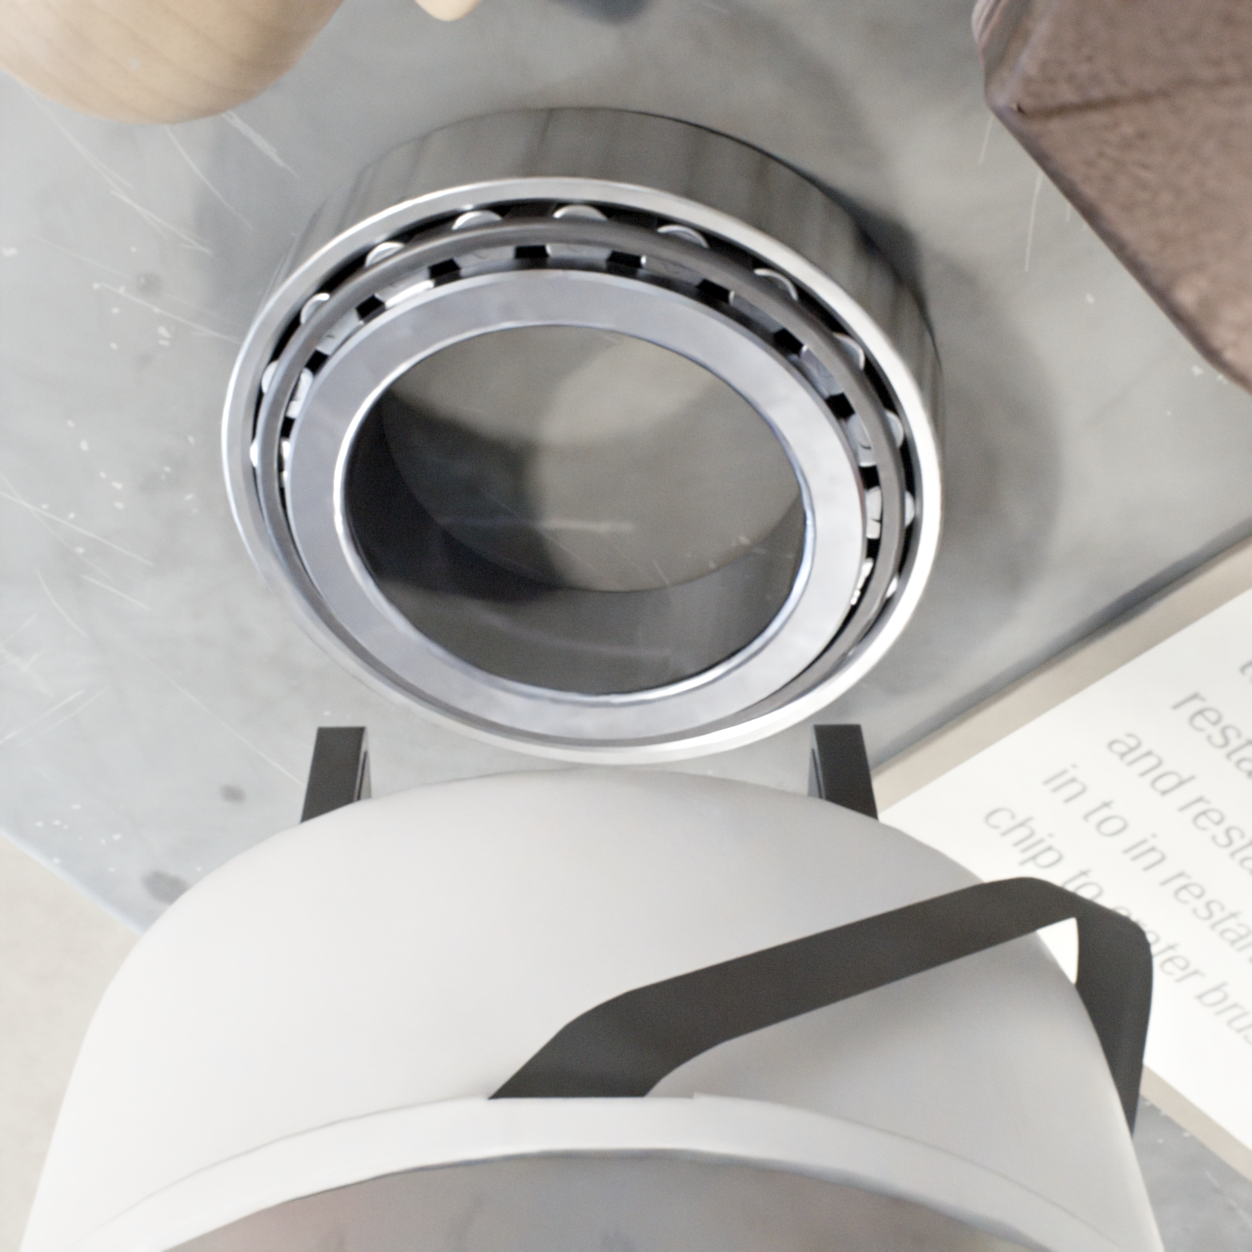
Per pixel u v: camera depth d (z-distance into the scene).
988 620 0.272
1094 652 0.270
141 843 0.316
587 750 0.272
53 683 0.298
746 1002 0.120
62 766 0.308
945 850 0.294
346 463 0.243
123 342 0.260
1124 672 0.271
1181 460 0.253
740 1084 0.128
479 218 0.226
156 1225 0.109
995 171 0.233
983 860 0.294
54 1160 0.145
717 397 0.255
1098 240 0.237
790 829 0.152
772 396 0.230
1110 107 0.181
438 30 0.230
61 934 1.522
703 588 0.269
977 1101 0.134
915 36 0.224
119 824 0.314
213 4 0.151
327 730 0.188
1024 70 0.181
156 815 0.312
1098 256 0.238
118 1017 0.151
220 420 0.266
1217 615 0.264
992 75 0.184
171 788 0.308
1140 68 0.178
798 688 0.259
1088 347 0.245
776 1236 0.102
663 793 0.154
